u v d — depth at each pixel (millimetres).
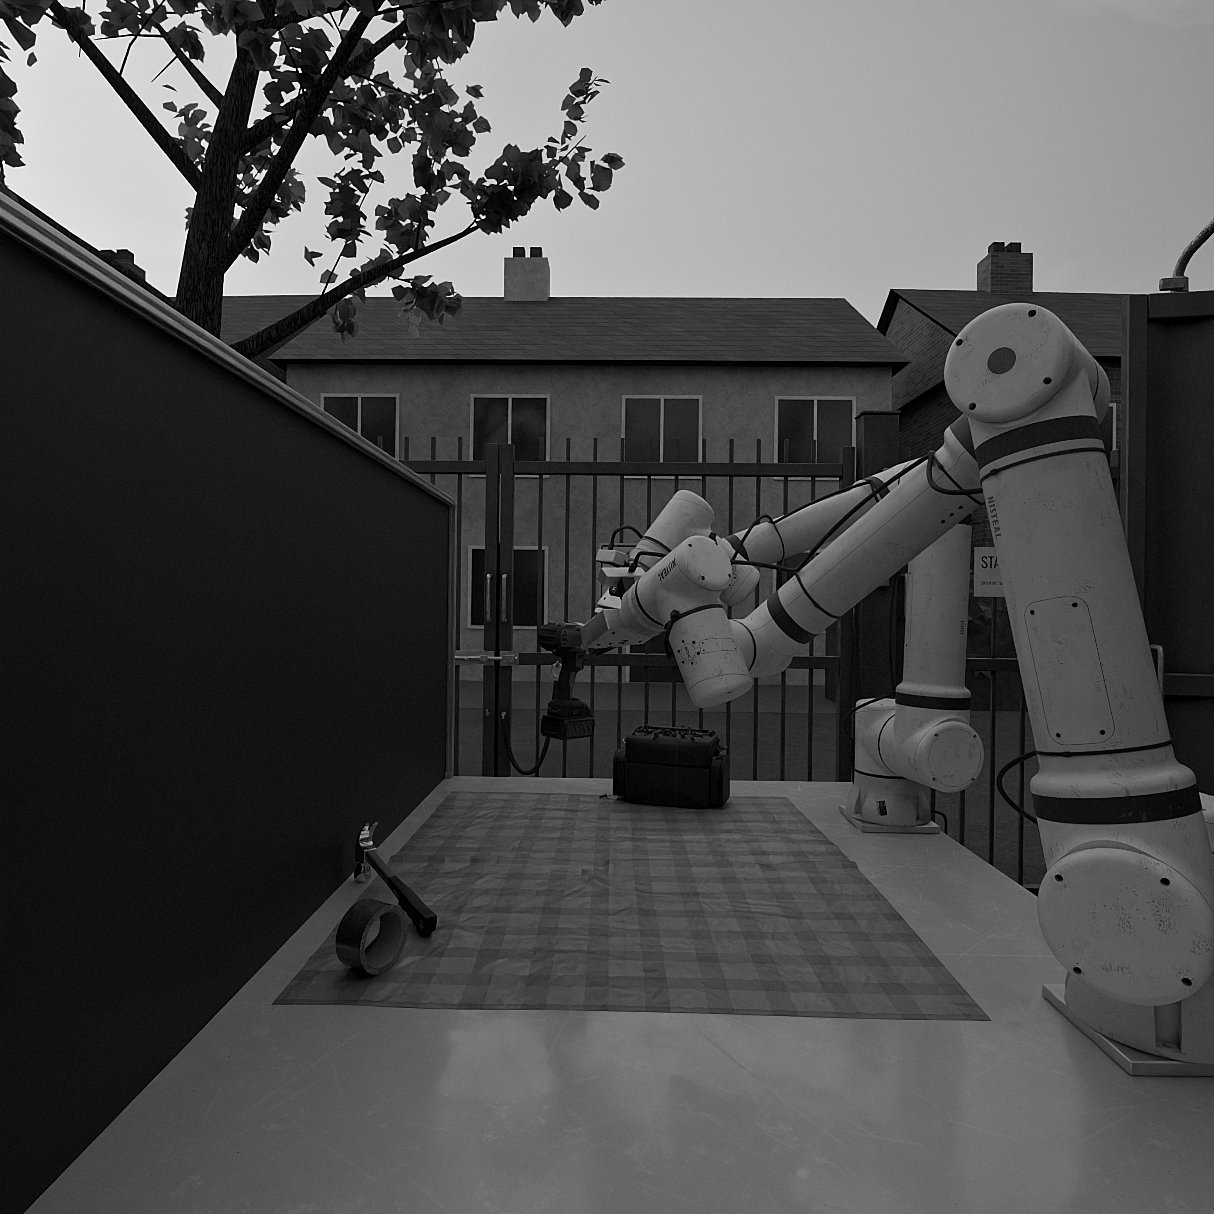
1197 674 2081
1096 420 874
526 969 1132
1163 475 2124
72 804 725
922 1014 1018
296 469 1232
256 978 1094
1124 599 832
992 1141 775
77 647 730
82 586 736
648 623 1295
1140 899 772
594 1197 696
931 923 1316
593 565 3181
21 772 661
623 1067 895
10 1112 651
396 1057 908
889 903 1402
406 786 1924
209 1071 875
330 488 1382
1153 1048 897
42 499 682
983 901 1418
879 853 1692
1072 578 839
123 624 799
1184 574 2113
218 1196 690
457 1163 737
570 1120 801
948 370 913
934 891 1466
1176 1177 726
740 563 1279
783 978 1114
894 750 1771
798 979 1111
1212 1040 878
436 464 3181
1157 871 764
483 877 1512
